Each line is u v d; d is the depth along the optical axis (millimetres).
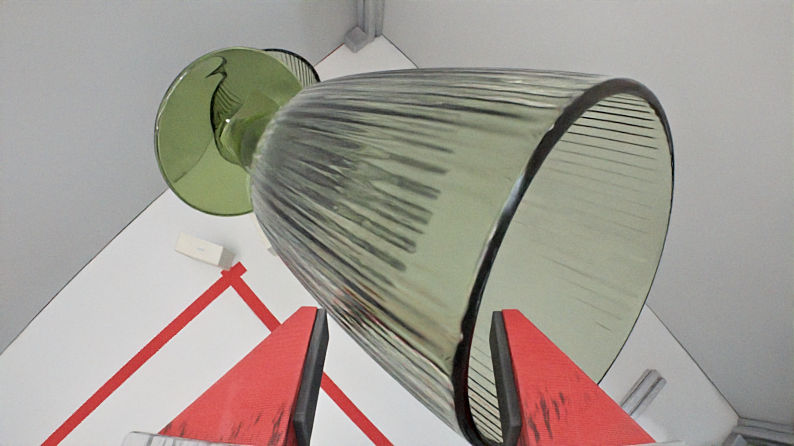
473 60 453
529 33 363
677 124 304
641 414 484
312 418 94
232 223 505
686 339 484
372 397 477
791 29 190
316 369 99
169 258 494
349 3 491
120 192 442
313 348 101
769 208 278
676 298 450
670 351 499
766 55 212
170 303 484
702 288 402
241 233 503
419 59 534
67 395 457
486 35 408
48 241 401
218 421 82
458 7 409
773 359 370
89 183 393
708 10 224
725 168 292
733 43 225
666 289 455
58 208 381
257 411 84
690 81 270
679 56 264
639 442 76
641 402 469
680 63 267
